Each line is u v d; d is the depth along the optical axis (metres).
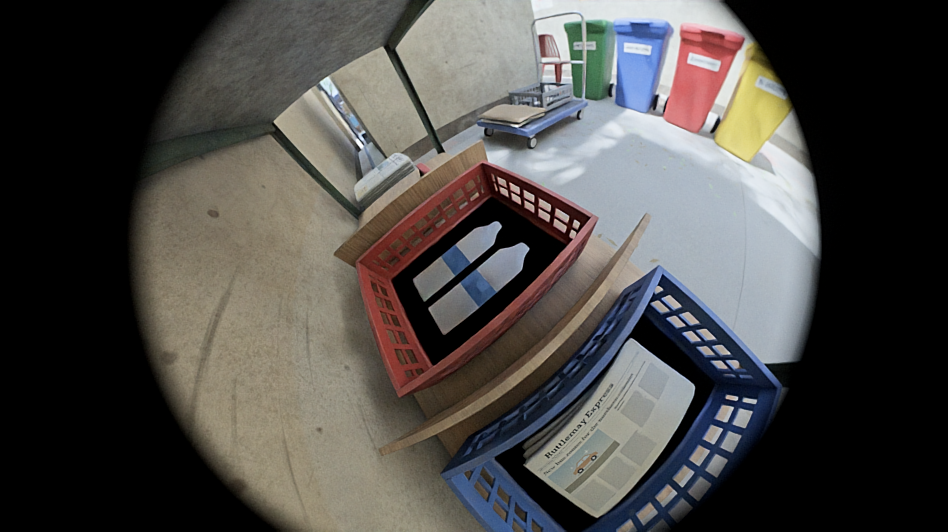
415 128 1.273
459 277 0.410
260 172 0.260
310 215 0.435
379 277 0.430
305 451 0.070
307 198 0.462
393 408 0.245
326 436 0.107
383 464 0.127
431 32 0.765
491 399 0.143
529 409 0.178
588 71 1.089
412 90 0.569
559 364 0.257
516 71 1.346
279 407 0.087
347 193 0.931
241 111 0.129
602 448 0.120
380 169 0.915
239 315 0.108
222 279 0.102
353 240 0.399
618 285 0.291
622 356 0.191
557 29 1.561
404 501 0.086
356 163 1.934
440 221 0.552
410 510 0.076
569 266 0.326
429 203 0.405
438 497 0.116
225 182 0.143
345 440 0.122
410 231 0.504
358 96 0.847
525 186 0.349
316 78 0.296
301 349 0.178
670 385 0.128
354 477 0.082
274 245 0.239
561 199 0.286
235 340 0.086
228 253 0.125
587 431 0.147
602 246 0.347
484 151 0.482
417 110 0.644
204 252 0.083
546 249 0.380
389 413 0.227
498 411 0.238
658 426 0.101
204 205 0.092
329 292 0.338
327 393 0.163
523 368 0.153
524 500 0.109
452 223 0.505
